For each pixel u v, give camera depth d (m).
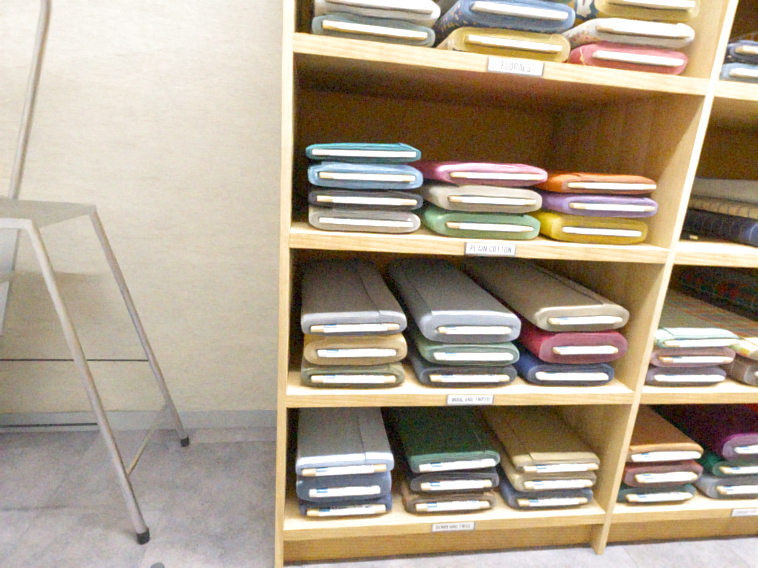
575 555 1.227
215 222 1.471
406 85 1.161
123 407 1.592
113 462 1.111
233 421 1.658
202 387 1.613
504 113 1.492
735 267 1.774
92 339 1.515
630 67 0.923
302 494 1.080
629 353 1.130
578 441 1.247
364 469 1.067
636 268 1.115
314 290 1.154
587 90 1.043
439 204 0.953
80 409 1.572
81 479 1.365
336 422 1.217
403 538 1.175
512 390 1.071
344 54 0.819
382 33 0.833
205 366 1.594
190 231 1.468
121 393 1.577
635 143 1.132
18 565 1.084
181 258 1.486
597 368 1.114
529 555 1.215
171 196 1.432
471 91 1.179
